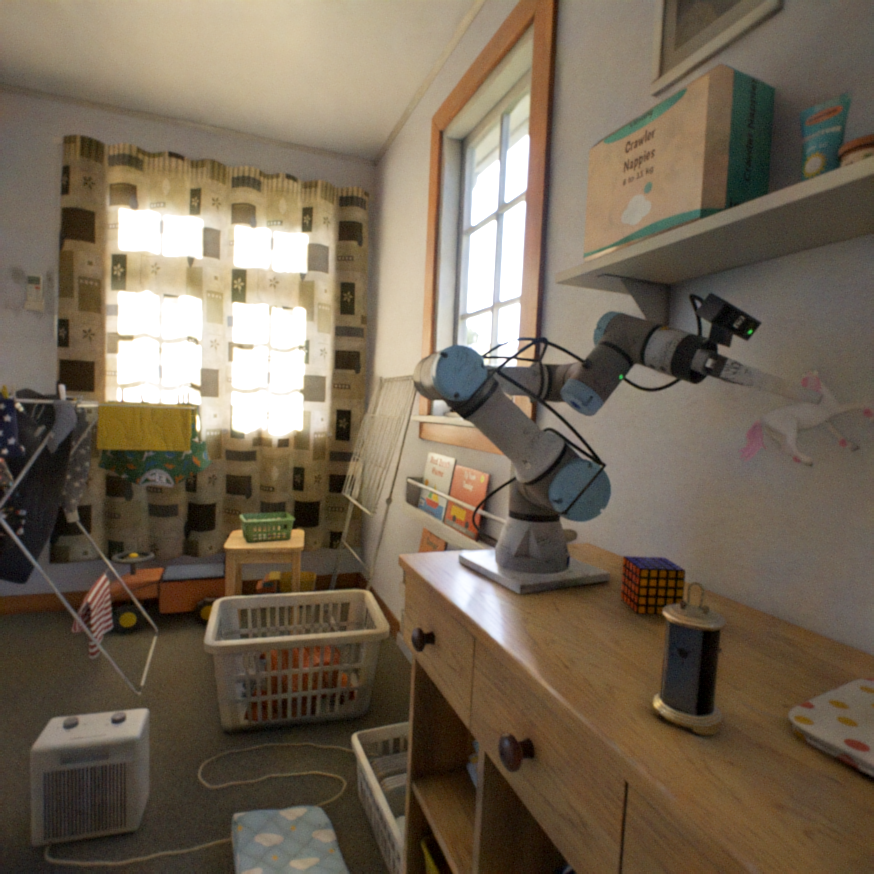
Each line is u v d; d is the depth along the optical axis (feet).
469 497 5.669
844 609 2.306
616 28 3.756
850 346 2.306
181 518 8.977
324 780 4.963
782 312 2.596
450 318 6.879
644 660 2.018
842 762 1.447
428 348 6.952
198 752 5.268
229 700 5.513
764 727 1.602
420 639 2.789
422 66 6.986
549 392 2.867
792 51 2.564
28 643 7.350
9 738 5.317
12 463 6.168
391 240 8.833
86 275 8.064
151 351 8.575
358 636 5.737
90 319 8.155
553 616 2.419
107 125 8.295
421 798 3.203
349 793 4.811
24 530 6.741
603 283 3.305
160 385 8.566
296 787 4.854
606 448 3.778
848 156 1.914
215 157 8.881
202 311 8.693
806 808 1.266
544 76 4.506
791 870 1.086
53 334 7.951
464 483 5.841
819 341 2.429
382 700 6.373
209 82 7.538
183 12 6.164
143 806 4.416
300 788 4.844
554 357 4.398
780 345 2.602
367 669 5.914
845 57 2.338
